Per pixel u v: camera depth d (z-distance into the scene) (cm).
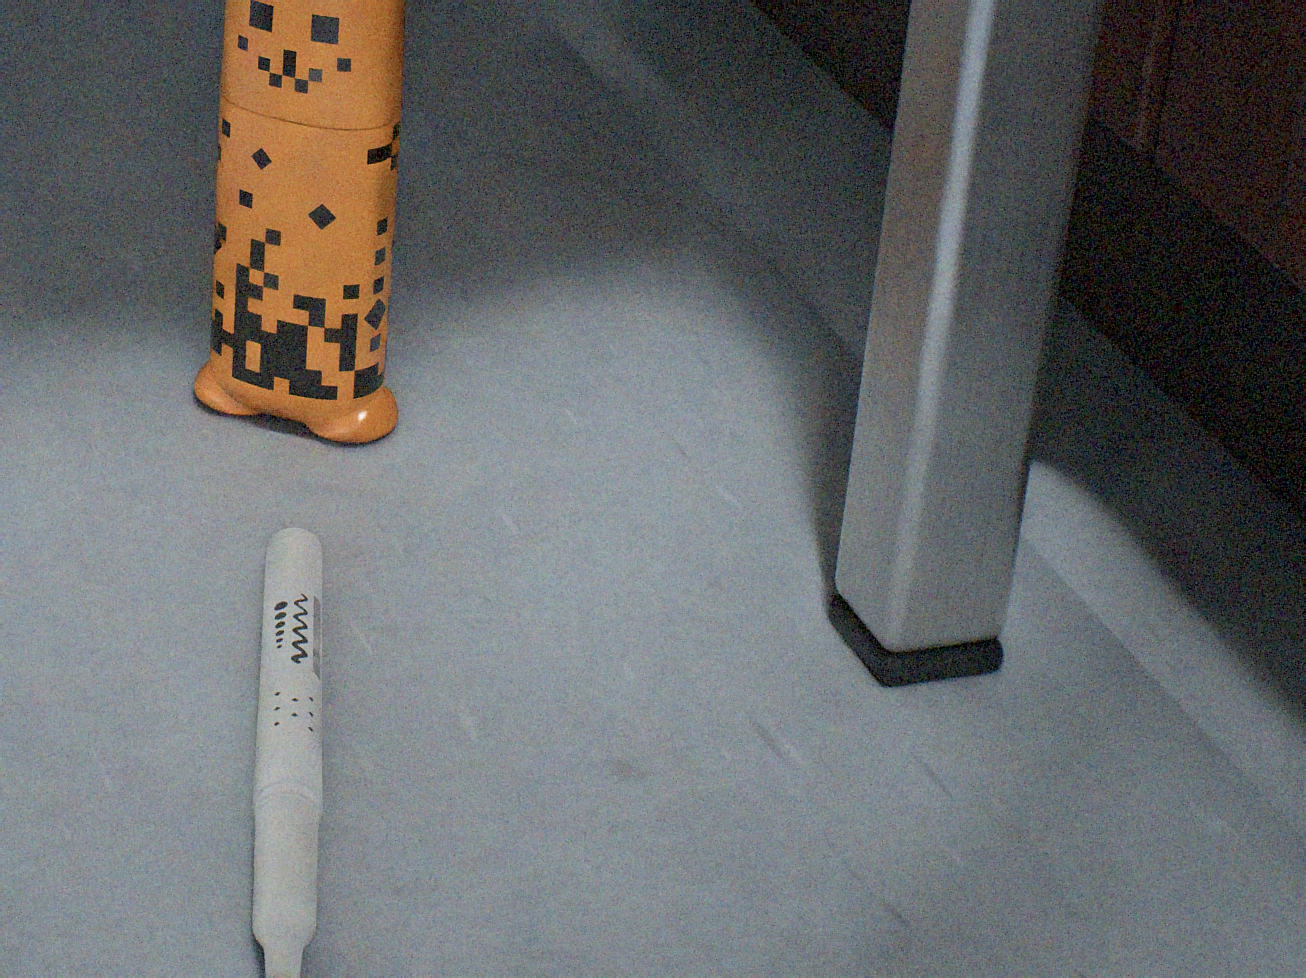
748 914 55.4
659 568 64.5
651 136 81.3
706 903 55.6
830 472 67.9
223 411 68.7
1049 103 56.6
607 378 70.9
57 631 61.9
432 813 57.5
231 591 63.3
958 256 57.5
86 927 54.5
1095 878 56.6
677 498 66.8
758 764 59.1
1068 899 56.1
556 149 80.5
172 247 75.4
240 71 65.4
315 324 66.8
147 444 67.8
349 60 64.4
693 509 66.4
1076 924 55.5
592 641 62.3
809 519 66.3
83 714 59.7
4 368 70.3
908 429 59.2
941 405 58.7
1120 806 58.4
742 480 67.5
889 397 59.8
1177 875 56.8
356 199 65.7
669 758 59.1
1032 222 57.6
